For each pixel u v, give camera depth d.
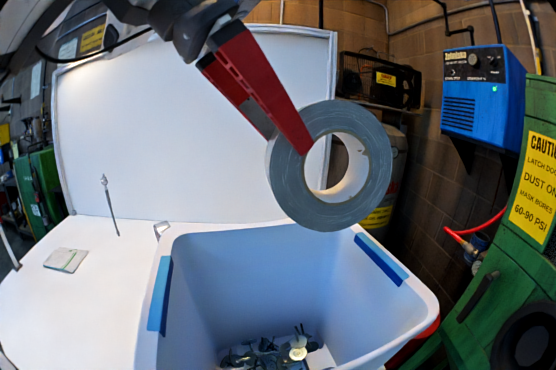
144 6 0.104
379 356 0.137
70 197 0.852
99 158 0.803
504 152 0.430
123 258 0.660
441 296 0.940
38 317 0.255
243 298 0.373
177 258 0.289
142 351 0.121
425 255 1.172
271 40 0.707
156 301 0.177
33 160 0.887
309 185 0.949
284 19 1.345
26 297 0.280
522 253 0.176
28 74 0.992
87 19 1.013
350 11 1.323
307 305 0.427
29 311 0.245
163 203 0.922
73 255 0.573
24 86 1.033
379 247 0.287
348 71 1.059
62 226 0.747
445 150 1.017
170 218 0.953
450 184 0.986
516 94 0.348
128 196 0.891
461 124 0.622
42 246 0.554
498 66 0.353
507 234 0.222
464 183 0.870
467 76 0.529
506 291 0.192
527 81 0.141
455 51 0.549
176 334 0.190
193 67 0.719
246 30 0.126
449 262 0.938
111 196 0.881
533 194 0.163
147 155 0.831
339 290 0.365
